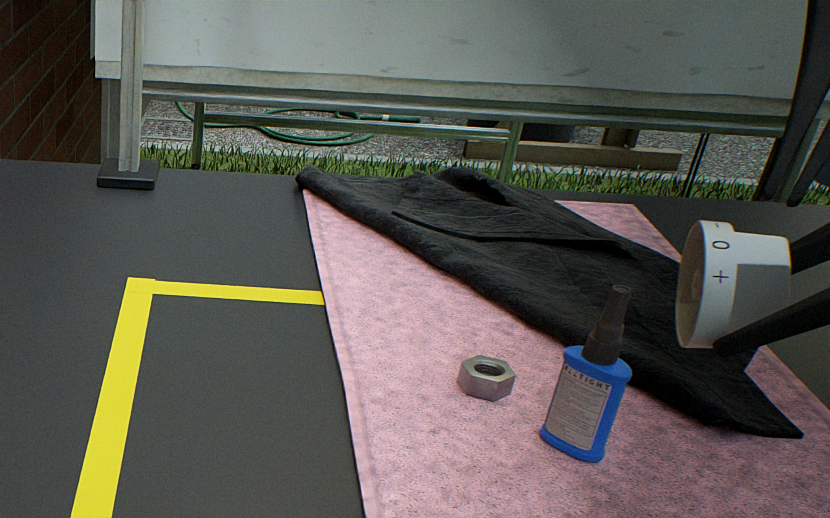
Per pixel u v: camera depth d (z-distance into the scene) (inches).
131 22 36.24
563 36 58.02
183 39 63.09
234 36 62.41
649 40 56.90
